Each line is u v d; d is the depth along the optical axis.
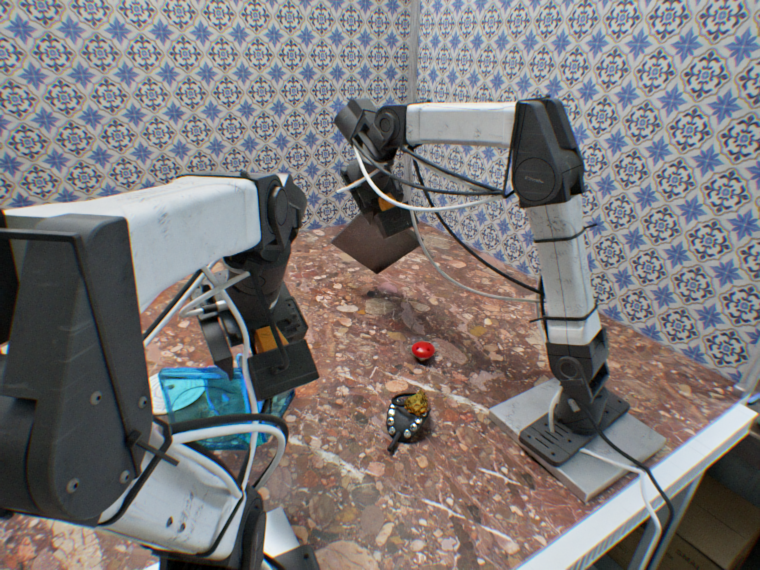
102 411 0.189
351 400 0.760
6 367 0.170
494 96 1.168
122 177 1.118
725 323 0.819
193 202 0.291
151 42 1.041
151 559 0.512
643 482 0.593
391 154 0.758
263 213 0.383
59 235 0.166
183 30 1.065
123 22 0.999
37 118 0.985
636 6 0.829
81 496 0.180
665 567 1.289
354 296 1.078
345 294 1.086
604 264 1.005
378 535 0.548
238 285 0.466
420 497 0.597
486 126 0.611
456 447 0.675
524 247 1.194
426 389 0.790
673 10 0.779
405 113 0.675
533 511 0.583
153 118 1.104
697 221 0.823
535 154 0.560
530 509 0.585
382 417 0.726
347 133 0.771
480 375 0.828
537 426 0.679
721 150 0.765
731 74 0.729
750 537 1.227
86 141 1.050
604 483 0.603
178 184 0.318
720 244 0.798
